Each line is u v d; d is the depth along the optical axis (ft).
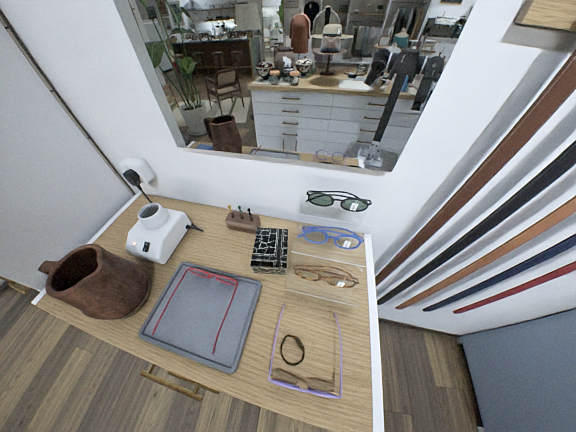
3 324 3.839
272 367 1.158
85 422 2.839
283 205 1.838
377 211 1.584
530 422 1.988
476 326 2.913
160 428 2.839
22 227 1.381
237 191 1.854
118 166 2.050
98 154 1.878
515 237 1.219
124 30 1.004
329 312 1.365
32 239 1.456
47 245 1.567
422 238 1.472
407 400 2.993
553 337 2.002
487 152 1.014
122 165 1.787
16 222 1.341
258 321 1.339
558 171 0.843
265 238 1.617
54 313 1.377
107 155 1.948
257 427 2.857
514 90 0.782
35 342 3.629
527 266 1.389
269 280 1.541
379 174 1.316
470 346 3.135
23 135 1.298
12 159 1.262
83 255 1.179
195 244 1.793
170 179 1.985
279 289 1.489
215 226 1.933
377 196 1.466
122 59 1.137
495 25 0.655
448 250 1.497
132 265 1.336
